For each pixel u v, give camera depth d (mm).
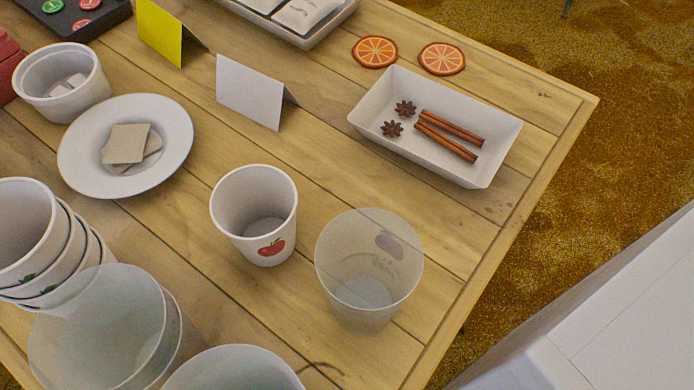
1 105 509
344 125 497
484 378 480
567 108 509
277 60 551
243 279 404
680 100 1524
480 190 452
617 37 1691
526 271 1204
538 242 1248
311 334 378
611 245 1243
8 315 387
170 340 255
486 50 560
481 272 406
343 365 365
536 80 532
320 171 465
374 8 603
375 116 498
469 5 1793
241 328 381
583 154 1406
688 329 376
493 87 526
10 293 278
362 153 477
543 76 536
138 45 566
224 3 583
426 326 381
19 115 506
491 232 428
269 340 376
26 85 487
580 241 1250
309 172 464
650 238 487
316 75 538
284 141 485
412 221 434
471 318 1117
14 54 489
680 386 353
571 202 1315
